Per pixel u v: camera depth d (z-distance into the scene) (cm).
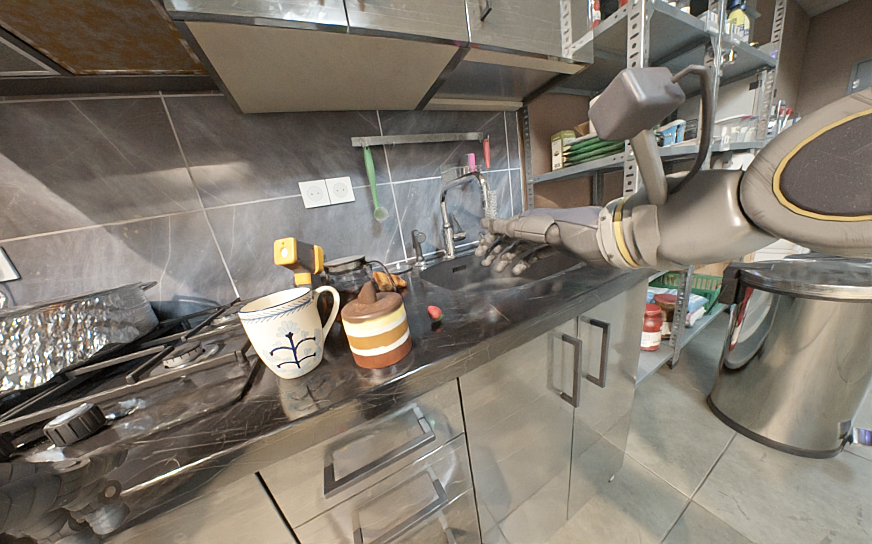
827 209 7.9
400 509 33.6
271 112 64.5
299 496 26.5
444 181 88.7
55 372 29.9
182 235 61.4
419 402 31.2
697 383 103.3
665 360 108.5
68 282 53.5
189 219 61.5
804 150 8.4
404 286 59.5
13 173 46.7
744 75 117.6
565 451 51.7
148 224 58.1
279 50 43.5
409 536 35.6
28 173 47.7
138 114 53.5
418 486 34.2
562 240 19.9
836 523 53.5
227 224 65.3
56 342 30.6
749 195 9.8
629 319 52.4
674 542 58.3
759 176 9.6
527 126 97.8
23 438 23.7
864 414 74.6
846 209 7.5
